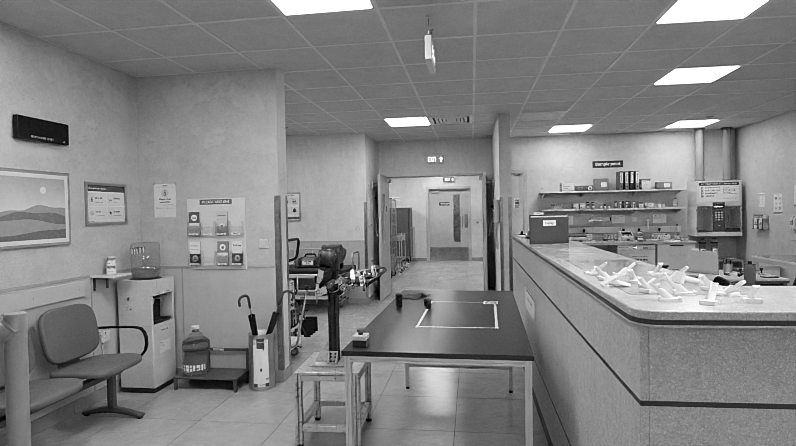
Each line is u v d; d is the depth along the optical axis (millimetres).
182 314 4416
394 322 2907
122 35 3401
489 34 3547
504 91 5283
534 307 3570
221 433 3305
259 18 3167
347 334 5947
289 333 4461
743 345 1284
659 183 8109
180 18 3142
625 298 1469
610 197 8425
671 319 1280
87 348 3567
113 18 3113
